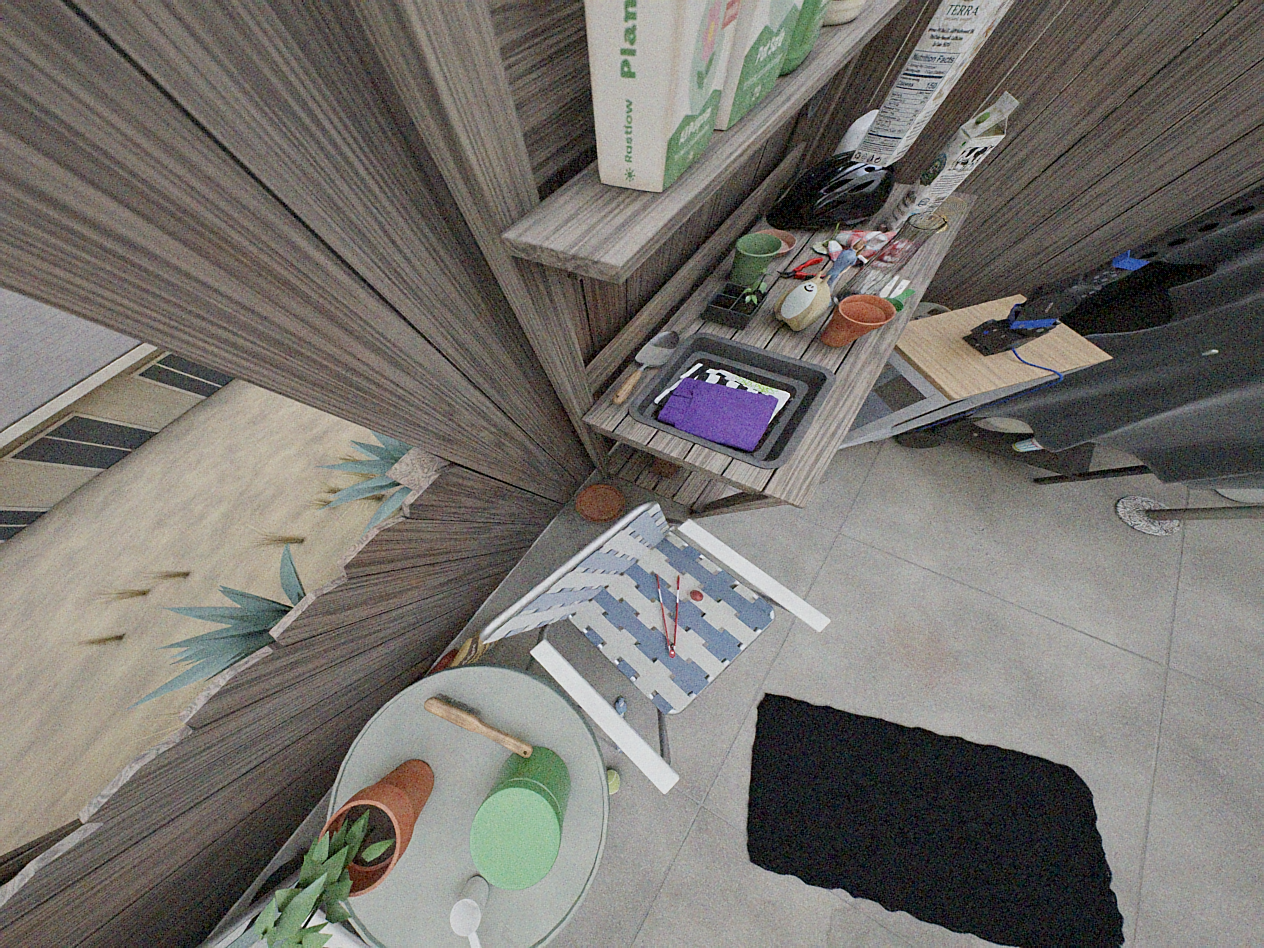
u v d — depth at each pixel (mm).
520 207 254
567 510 1442
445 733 657
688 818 1004
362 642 629
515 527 1007
